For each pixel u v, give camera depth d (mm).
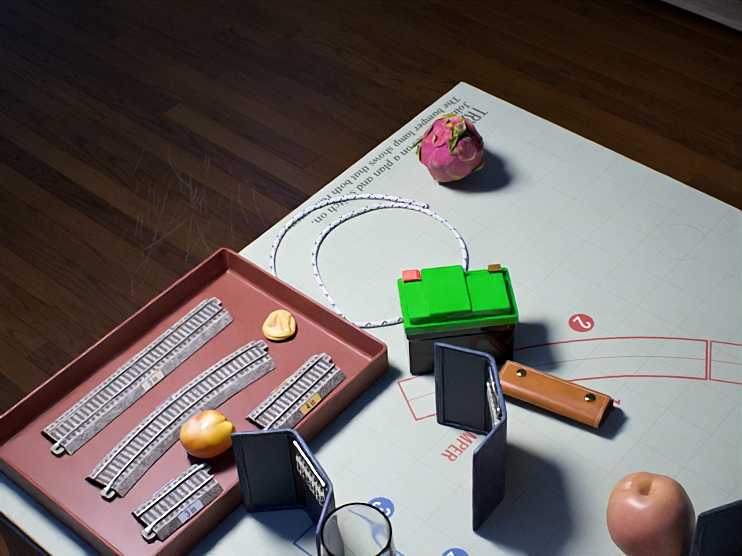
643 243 1462
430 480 1247
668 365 1333
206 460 1273
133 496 1247
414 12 3335
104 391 1330
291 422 1295
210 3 3415
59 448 1286
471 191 1539
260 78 3169
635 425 1281
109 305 2647
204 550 1204
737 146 2897
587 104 3030
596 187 1532
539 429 1284
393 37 3262
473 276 1321
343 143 2975
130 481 1253
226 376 1336
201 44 3284
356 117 3040
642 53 3161
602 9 3302
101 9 3423
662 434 1271
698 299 1396
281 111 3071
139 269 2717
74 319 2624
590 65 3137
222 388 1325
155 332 1398
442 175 1511
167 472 1265
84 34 3345
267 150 2972
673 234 1469
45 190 2913
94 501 1245
